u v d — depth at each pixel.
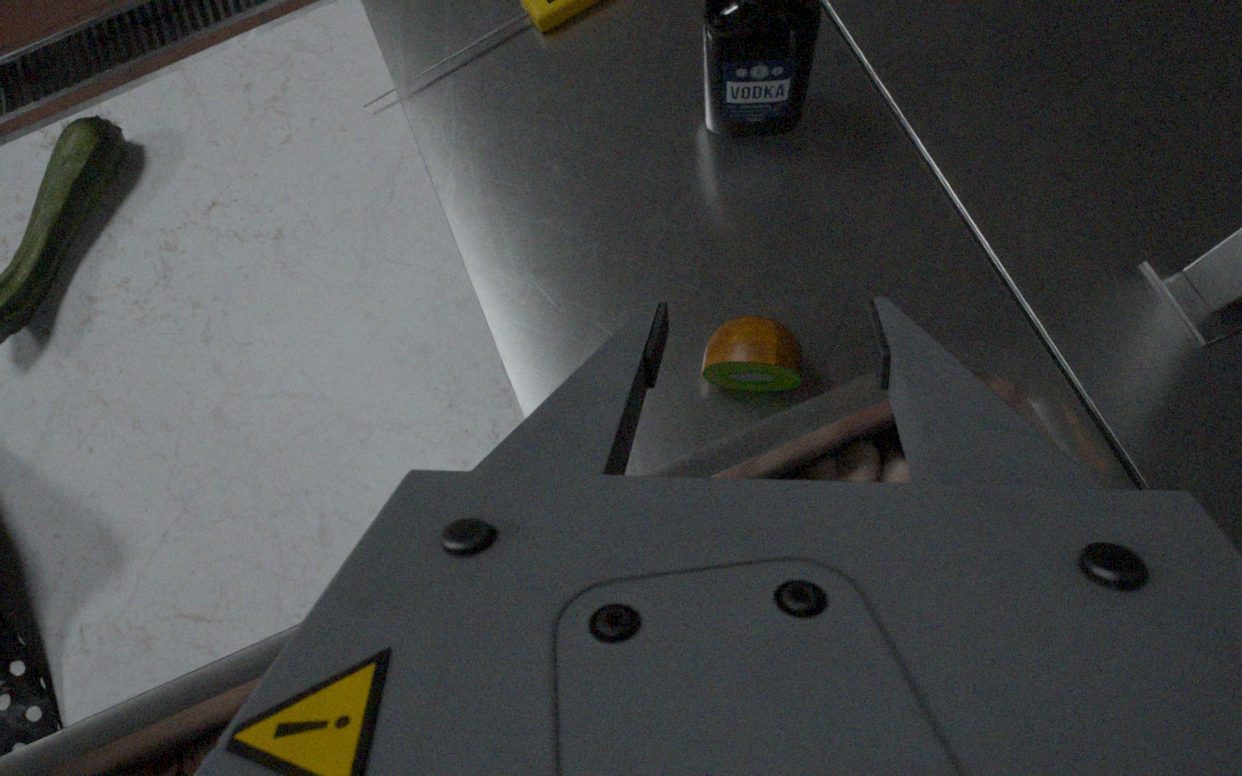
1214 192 0.457
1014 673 0.072
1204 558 0.083
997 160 0.479
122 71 1.636
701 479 0.104
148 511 0.473
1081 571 0.083
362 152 0.534
